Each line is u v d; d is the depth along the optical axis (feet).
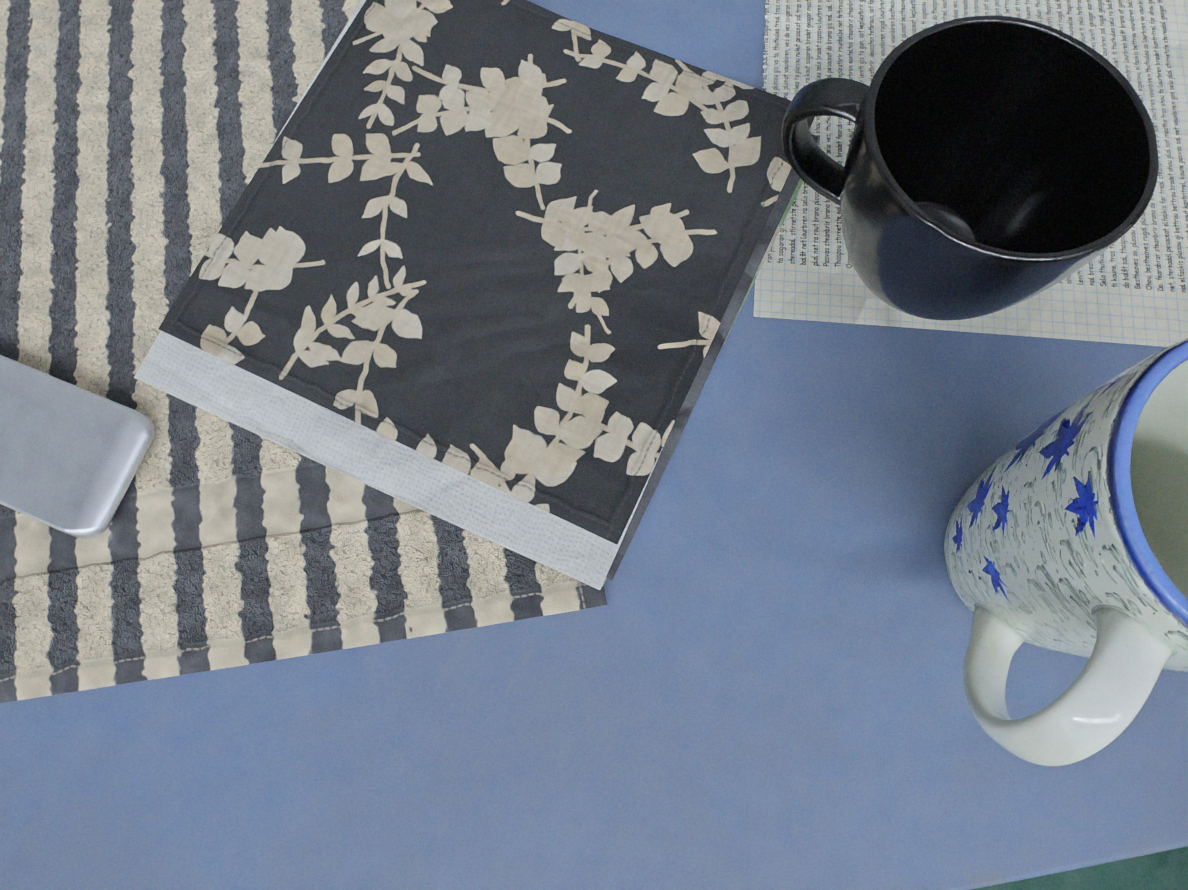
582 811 1.018
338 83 1.257
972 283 0.917
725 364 1.153
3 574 1.105
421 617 1.070
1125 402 0.639
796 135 1.039
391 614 1.072
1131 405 0.633
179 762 1.050
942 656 1.046
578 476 1.093
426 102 1.242
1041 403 1.121
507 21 1.276
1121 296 1.152
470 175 1.208
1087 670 0.635
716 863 0.998
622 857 1.003
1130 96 0.892
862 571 1.076
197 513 1.115
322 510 1.110
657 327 1.154
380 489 1.103
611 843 1.008
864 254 1.018
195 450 1.137
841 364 1.146
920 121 1.071
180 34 1.311
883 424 1.123
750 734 1.033
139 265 1.211
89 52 1.310
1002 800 1.001
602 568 1.068
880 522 1.091
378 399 1.129
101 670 1.069
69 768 1.053
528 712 1.050
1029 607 0.813
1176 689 1.024
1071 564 0.693
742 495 1.107
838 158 1.221
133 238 1.223
